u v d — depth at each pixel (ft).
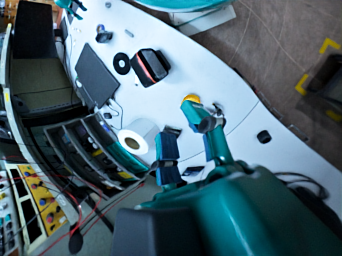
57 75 3.352
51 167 0.638
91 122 1.996
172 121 1.006
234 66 1.782
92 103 1.972
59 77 3.319
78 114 2.313
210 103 0.742
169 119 1.041
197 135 0.696
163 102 1.147
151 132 1.014
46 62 3.608
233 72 0.627
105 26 1.992
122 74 1.601
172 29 1.173
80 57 2.373
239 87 0.517
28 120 1.496
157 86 1.238
